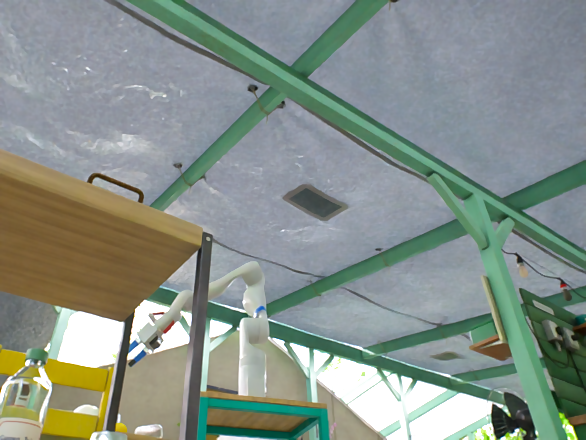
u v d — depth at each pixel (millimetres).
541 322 2635
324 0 2293
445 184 2915
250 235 4163
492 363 6898
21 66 2670
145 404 4836
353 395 7537
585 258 3736
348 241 4185
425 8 2287
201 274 941
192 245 970
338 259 4504
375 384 7274
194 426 779
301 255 4429
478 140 2957
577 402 2423
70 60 2591
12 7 2343
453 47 2413
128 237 945
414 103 2759
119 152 3324
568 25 2283
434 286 4738
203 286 929
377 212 3747
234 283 5112
